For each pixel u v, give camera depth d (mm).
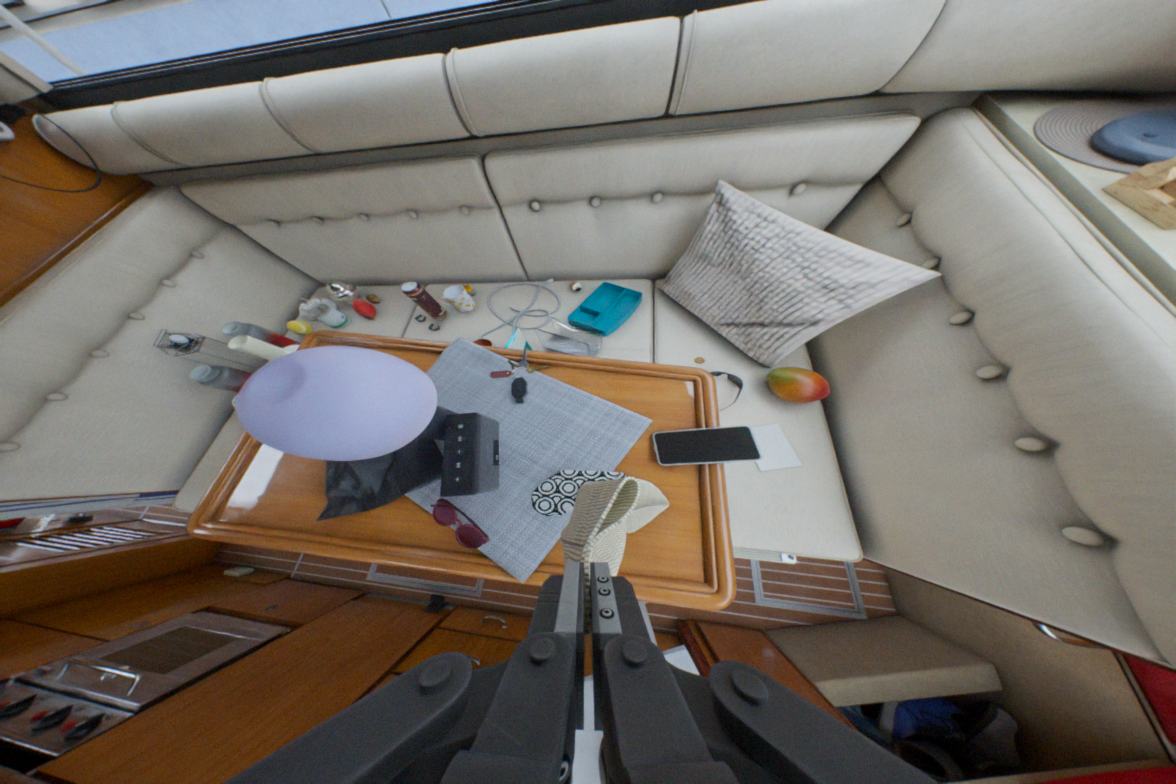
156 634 831
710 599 332
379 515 434
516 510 410
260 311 944
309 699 665
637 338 814
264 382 232
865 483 566
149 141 598
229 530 443
